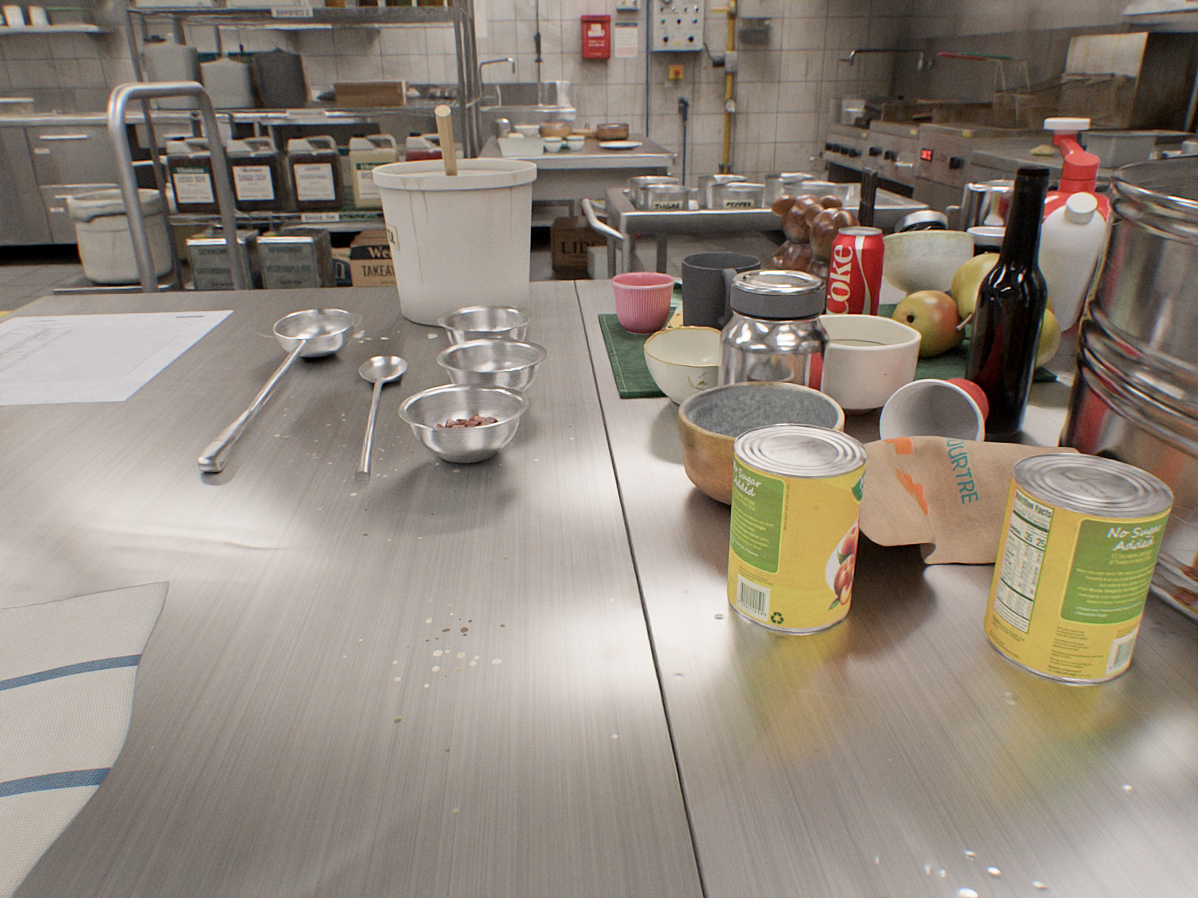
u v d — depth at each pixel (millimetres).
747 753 427
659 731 442
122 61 5739
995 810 393
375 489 701
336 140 6027
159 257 3579
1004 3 4838
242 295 1316
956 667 486
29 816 394
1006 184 1311
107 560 604
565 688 474
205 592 565
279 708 461
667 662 493
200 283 3535
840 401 806
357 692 473
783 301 706
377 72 5881
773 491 489
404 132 5406
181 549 617
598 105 6069
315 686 478
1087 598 453
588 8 5829
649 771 417
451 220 1076
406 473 728
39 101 5771
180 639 519
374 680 482
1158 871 362
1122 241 558
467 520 651
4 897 356
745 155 6276
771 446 517
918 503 593
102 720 452
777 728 443
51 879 365
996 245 1224
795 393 715
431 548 614
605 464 740
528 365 846
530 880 362
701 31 5818
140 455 769
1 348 1075
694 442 647
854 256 1028
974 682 474
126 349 1065
